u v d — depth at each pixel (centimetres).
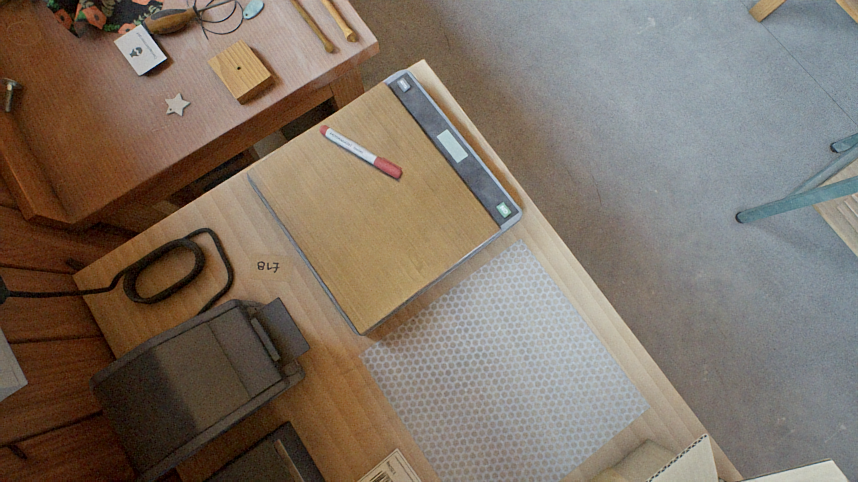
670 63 161.6
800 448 136.4
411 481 50.9
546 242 56.6
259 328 45.7
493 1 166.1
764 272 146.9
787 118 157.7
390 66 160.6
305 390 52.9
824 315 144.3
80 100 64.3
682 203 151.3
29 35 66.2
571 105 158.1
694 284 146.0
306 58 65.8
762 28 164.7
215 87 64.8
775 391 139.6
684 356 141.5
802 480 35.8
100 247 66.1
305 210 53.1
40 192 58.3
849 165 132.7
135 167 62.3
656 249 148.2
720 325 143.4
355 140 54.8
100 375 39.9
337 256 52.0
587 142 155.4
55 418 41.6
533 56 161.8
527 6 165.8
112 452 45.2
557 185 152.3
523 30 163.9
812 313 144.4
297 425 52.1
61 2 61.0
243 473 44.2
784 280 146.4
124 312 54.5
